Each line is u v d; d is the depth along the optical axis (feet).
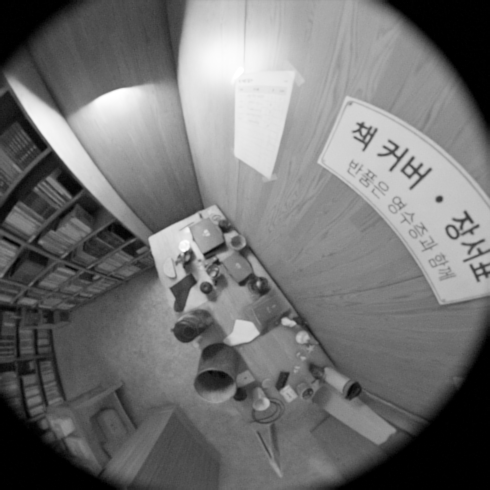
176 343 3.297
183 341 1.028
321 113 0.434
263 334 1.708
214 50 0.534
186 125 2.334
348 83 0.209
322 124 0.475
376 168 0.341
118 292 4.151
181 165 3.258
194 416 1.608
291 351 1.478
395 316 0.350
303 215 1.018
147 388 2.083
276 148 0.894
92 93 0.757
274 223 1.492
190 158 3.235
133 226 3.012
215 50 0.529
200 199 4.805
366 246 0.556
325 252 0.937
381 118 0.195
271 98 0.612
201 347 1.600
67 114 0.696
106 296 3.970
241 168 1.520
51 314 2.445
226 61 0.581
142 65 0.865
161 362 2.815
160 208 4.013
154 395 1.955
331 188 0.662
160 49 0.743
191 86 1.241
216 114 1.261
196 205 4.940
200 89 1.145
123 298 4.036
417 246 0.232
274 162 1.005
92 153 1.566
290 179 0.956
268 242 1.846
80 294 3.011
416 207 0.211
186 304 2.008
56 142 0.650
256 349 1.566
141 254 3.840
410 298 0.263
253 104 0.768
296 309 1.902
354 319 0.748
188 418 1.527
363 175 0.424
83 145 1.315
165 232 2.861
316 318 1.397
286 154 0.847
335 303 0.976
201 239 2.521
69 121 0.808
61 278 1.990
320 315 1.286
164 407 1.673
